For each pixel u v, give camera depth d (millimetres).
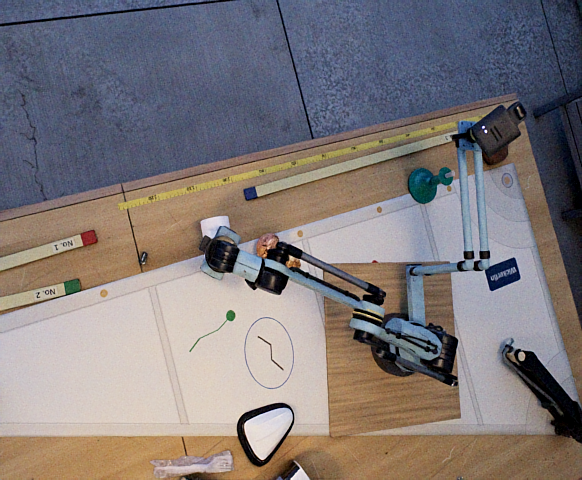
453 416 1338
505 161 1527
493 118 851
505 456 1394
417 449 1306
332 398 1230
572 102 2764
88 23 1938
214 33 2107
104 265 1106
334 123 2246
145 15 2017
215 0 2129
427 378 1326
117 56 1959
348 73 2303
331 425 1220
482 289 1438
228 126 2076
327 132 2228
